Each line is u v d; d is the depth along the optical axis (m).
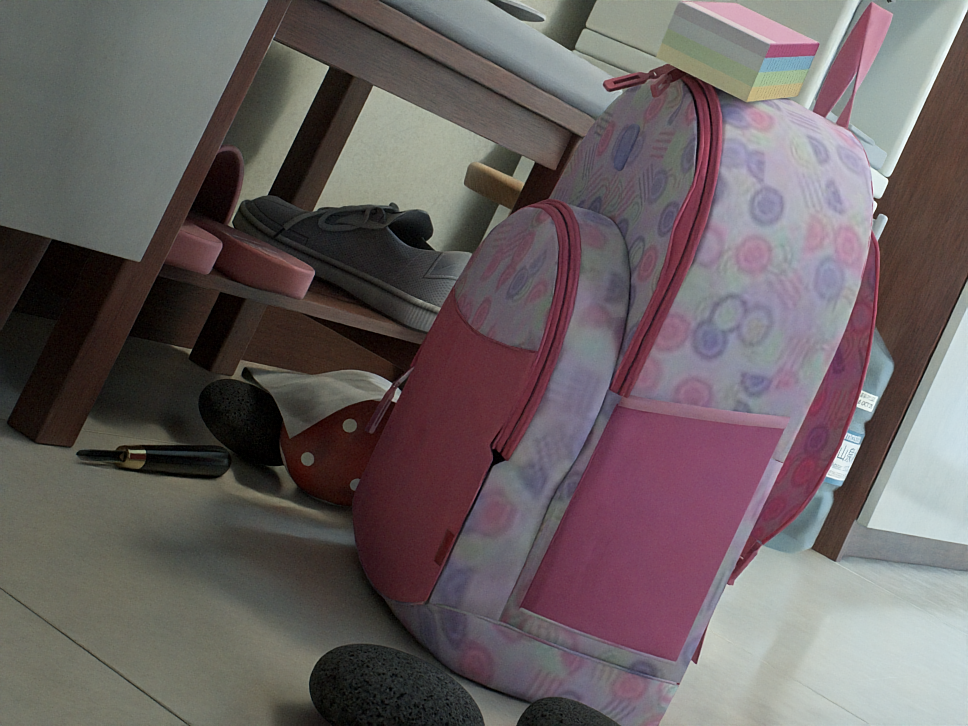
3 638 0.873
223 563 1.153
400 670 0.934
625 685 1.167
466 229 2.165
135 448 1.268
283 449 1.421
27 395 1.242
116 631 0.950
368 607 1.204
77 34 1.064
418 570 1.154
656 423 1.145
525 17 1.657
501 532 1.134
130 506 1.185
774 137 1.214
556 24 2.166
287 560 1.227
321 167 1.774
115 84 1.101
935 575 2.821
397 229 1.674
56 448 1.242
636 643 1.162
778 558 2.244
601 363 1.145
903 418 2.467
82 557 1.042
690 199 1.159
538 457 1.136
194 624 1.015
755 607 1.845
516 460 1.138
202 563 1.133
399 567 1.180
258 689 0.959
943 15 2.260
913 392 2.463
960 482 2.718
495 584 1.135
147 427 1.418
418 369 1.309
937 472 2.610
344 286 1.621
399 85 1.419
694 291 1.147
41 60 1.050
